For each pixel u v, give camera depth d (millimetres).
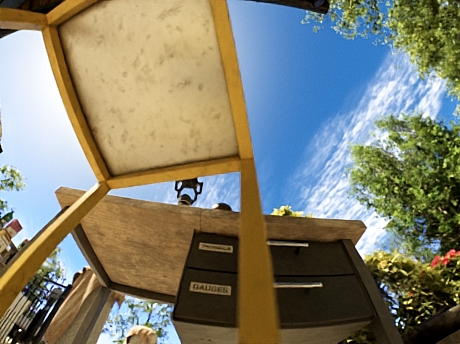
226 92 350
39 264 225
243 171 337
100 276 677
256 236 196
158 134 398
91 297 3114
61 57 303
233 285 386
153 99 361
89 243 617
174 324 326
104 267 702
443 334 230
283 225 509
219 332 333
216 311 329
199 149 411
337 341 389
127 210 517
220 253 464
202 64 326
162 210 511
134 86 349
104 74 336
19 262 199
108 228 566
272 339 104
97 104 368
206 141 401
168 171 410
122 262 661
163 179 420
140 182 428
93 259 637
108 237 590
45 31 258
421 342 259
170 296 754
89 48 308
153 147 414
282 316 325
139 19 284
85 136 381
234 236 539
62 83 317
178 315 314
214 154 415
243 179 312
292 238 534
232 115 371
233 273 422
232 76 310
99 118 384
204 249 470
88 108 372
